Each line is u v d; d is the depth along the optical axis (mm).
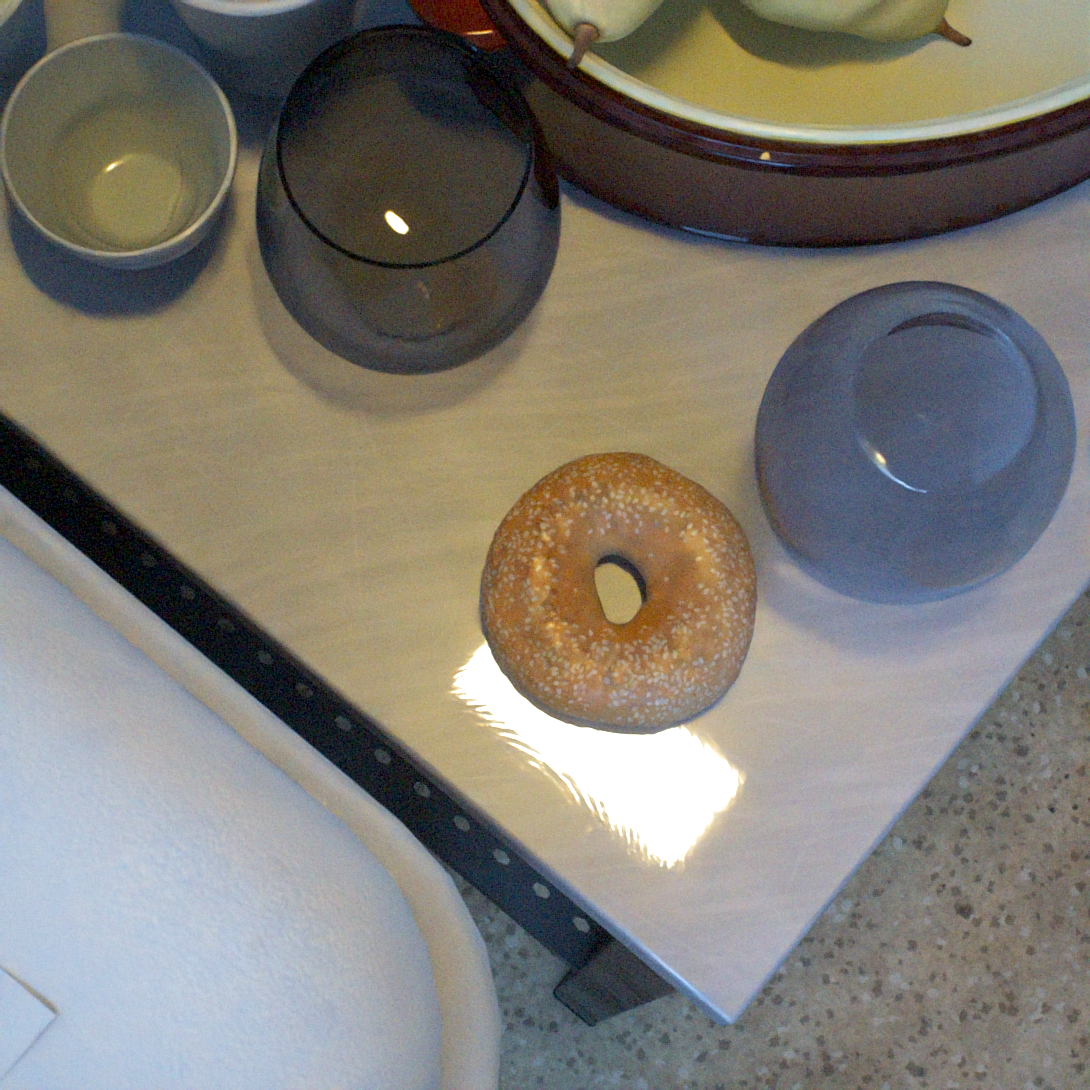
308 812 571
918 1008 1720
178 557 853
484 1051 643
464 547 856
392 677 847
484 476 860
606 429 864
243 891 549
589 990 1406
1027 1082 1713
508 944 1719
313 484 858
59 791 547
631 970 1088
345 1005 551
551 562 830
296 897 554
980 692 852
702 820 842
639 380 868
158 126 858
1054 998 1724
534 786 842
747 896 838
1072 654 1766
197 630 1358
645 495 832
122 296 867
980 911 1733
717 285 874
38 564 658
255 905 549
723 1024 844
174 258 834
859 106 879
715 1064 1709
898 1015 1719
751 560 840
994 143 806
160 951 541
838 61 881
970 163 809
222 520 855
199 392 862
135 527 859
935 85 881
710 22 882
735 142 802
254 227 873
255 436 860
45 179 839
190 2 769
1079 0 888
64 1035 535
